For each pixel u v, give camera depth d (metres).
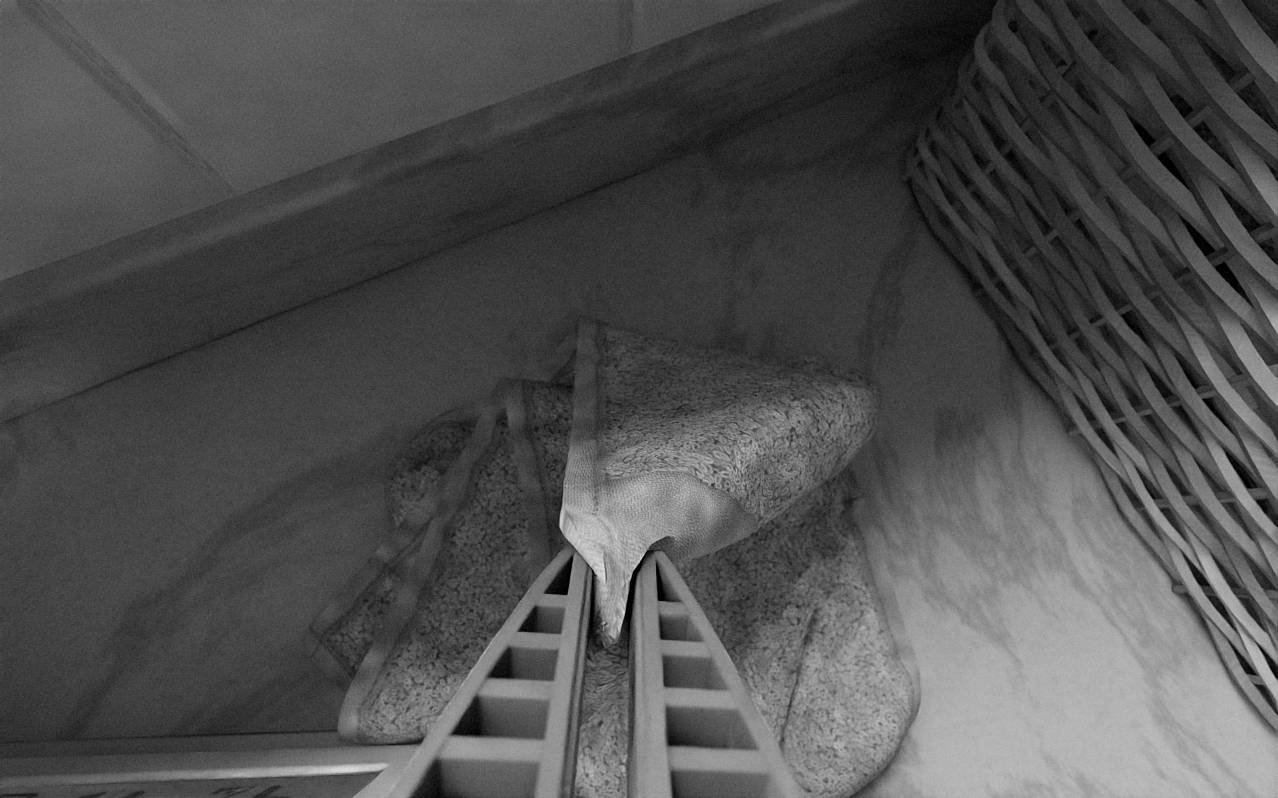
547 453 0.214
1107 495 0.257
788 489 0.162
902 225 0.288
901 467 0.257
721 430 0.151
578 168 0.263
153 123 0.177
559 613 0.100
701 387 0.183
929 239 0.287
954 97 0.243
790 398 0.172
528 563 0.221
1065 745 0.231
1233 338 0.181
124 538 0.237
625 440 0.154
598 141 0.253
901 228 0.288
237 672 0.226
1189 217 0.179
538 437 0.215
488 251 0.276
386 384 0.258
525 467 0.213
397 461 0.231
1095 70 0.183
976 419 0.264
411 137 0.221
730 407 0.166
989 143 0.232
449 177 0.233
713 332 0.270
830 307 0.275
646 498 0.124
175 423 0.250
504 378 0.221
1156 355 0.208
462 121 0.224
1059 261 0.227
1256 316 0.175
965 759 0.228
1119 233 0.201
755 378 0.186
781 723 0.208
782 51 0.254
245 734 0.218
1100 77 0.183
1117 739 0.232
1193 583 0.233
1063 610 0.244
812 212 0.288
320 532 0.241
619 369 0.202
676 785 0.074
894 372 0.268
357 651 0.222
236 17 0.161
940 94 0.310
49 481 0.242
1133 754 0.231
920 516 0.252
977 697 0.234
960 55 0.317
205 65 0.169
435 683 0.199
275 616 0.232
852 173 0.295
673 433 0.153
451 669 0.204
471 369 0.261
